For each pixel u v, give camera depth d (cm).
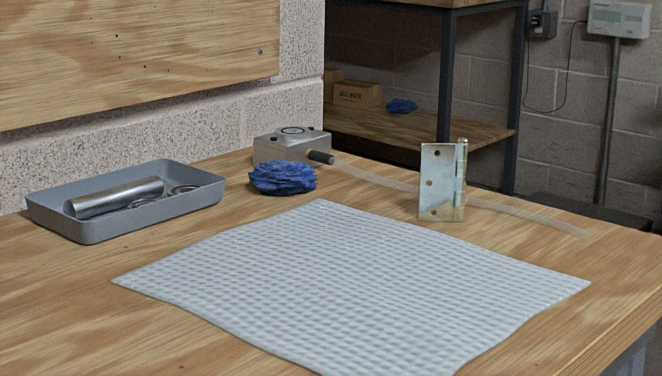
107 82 102.3
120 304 76.7
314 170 114.5
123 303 76.9
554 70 358.6
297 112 133.0
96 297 78.0
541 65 362.4
